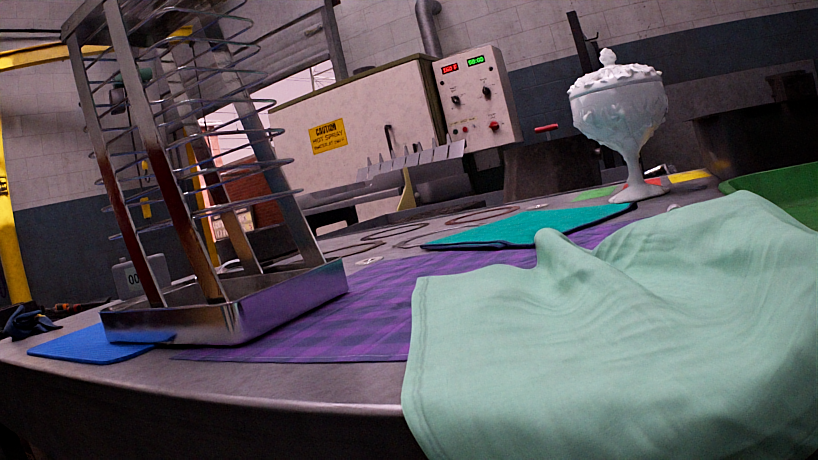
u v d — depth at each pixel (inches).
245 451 9.06
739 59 110.64
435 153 84.14
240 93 17.11
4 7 133.43
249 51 176.18
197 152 18.59
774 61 105.89
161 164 13.08
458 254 19.61
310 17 162.19
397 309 13.13
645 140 22.73
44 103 151.54
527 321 9.10
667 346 6.50
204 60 186.69
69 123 161.48
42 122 150.58
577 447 5.69
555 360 7.35
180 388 9.96
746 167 16.00
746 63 109.92
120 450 12.10
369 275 19.54
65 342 17.89
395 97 108.48
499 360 7.94
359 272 20.86
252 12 171.99
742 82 110.78
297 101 121.18
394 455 7.36
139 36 18.70
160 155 13.04
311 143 120.31
